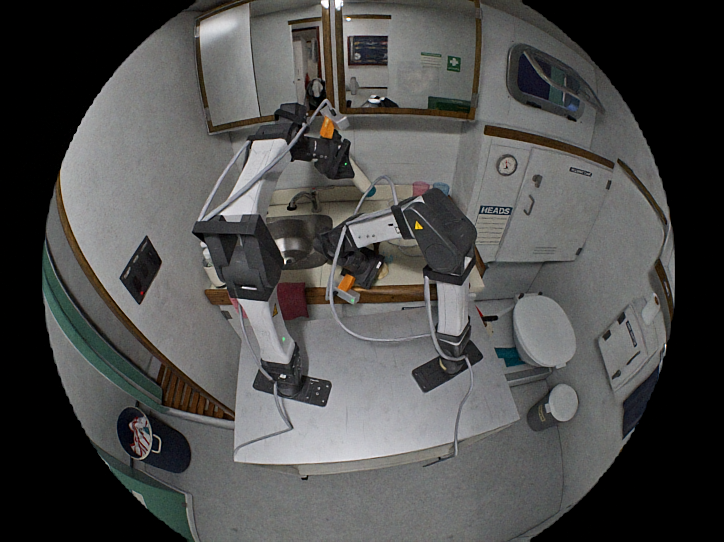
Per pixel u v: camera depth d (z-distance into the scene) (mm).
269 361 547
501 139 758
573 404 974
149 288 523
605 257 912
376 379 658
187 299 693
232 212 349
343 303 825
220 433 1222
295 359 560
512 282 1601
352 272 733
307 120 907
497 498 919
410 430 562
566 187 847
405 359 694
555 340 1050
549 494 820
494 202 944
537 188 866
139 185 464
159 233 563
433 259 434
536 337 1075
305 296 798
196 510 830
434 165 1052
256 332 477
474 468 1076
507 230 1023
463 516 882
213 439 1190
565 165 777
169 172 580
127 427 876
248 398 617
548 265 1421
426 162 1043
